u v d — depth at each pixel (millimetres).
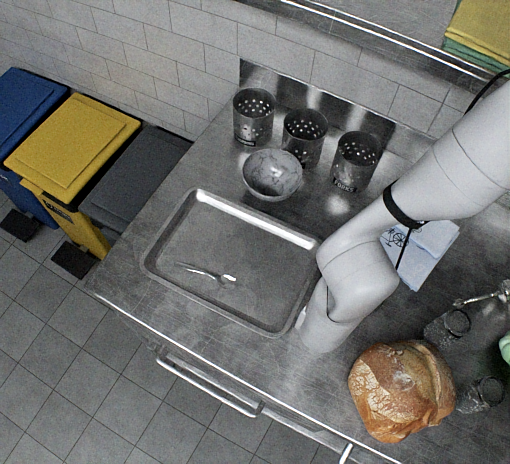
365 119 1003
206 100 1259
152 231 924
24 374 1617
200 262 891
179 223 931
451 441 734
